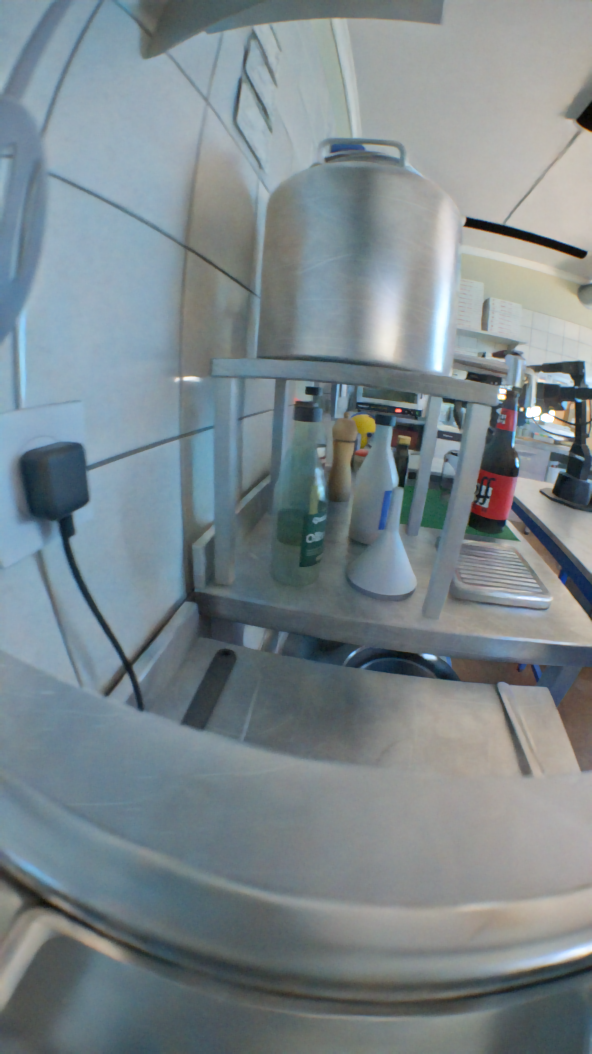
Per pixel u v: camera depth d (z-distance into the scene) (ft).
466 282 8.712
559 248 6.627
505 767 0.834
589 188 3.652
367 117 3.786
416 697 1.134
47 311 0.537
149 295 0.839
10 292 0.254
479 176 4.915
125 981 0.197
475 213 6.667
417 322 1.019
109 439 0.829
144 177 0.632
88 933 0.252
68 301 0.580
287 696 1.132
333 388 6.811
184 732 0.194
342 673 1.244
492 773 0.822
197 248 0.997
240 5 0.248
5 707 0.180
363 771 0.176
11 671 0.210
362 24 1.491
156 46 0.338
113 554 0.917
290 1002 0.198
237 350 1.546
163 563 1.207
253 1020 0.169
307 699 1.124
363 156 0.889
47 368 0.583
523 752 0.873
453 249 0.981
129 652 1.039
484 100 2.525
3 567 0.532
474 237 8.149
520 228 6.640
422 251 0.921
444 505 2.615
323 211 0.898
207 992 0.207
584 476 2.886
